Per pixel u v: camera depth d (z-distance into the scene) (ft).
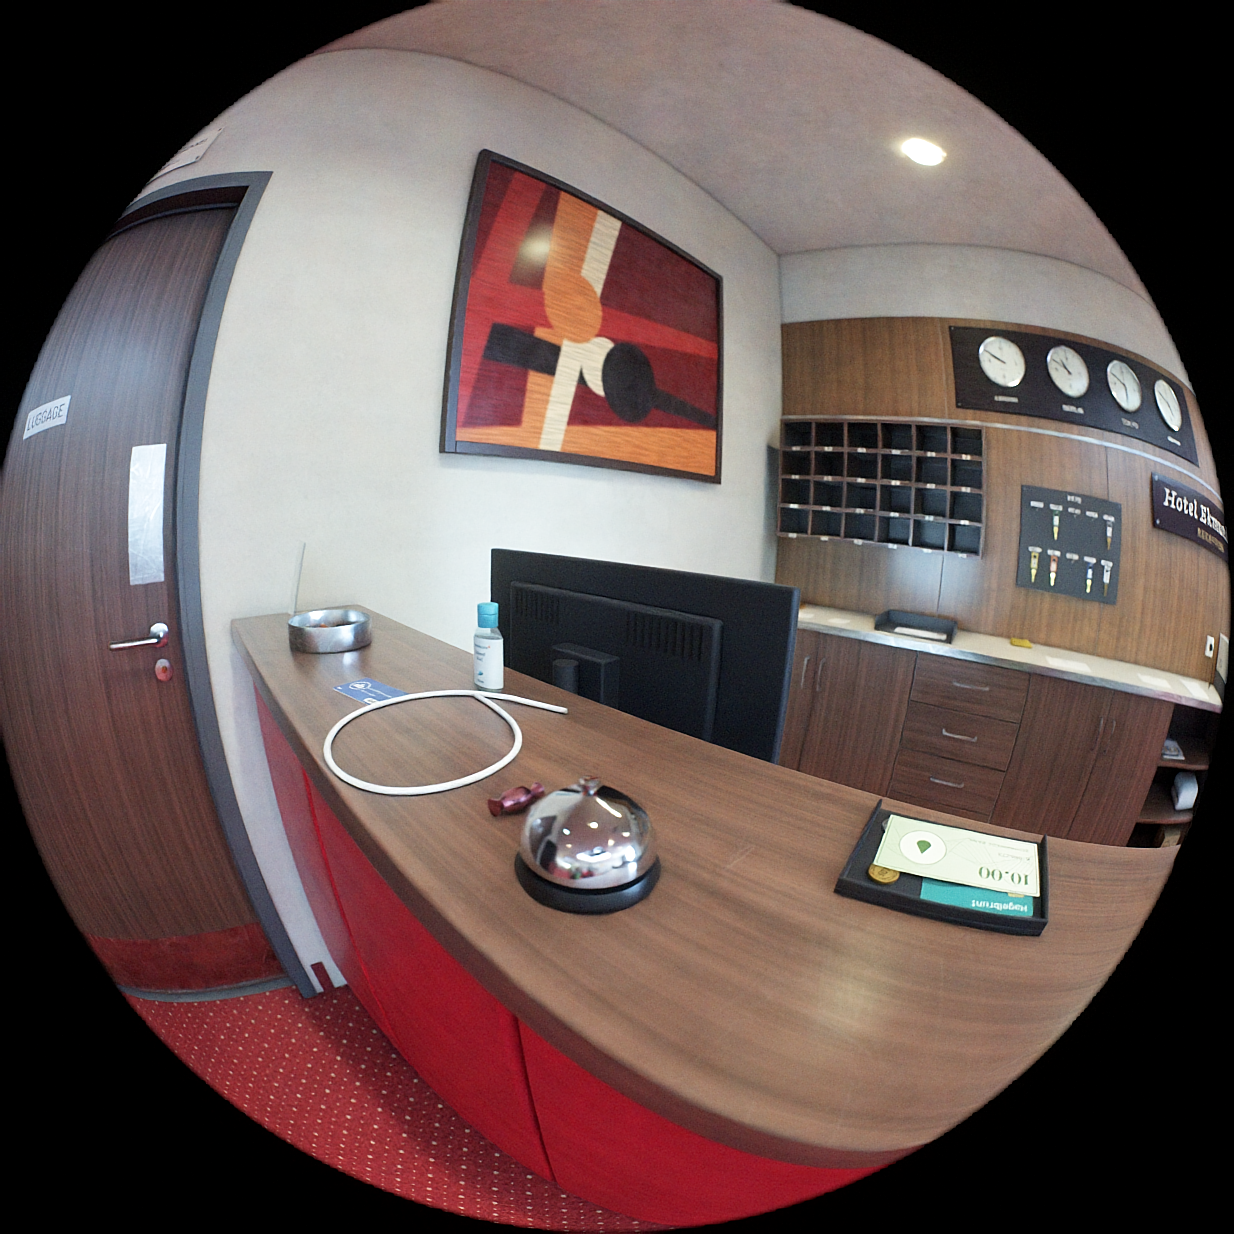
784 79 2.718
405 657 2.241
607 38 2.364
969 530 5.999
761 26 1.728
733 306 6.436
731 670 1.898
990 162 2.535
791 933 0.721
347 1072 2.333
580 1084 0.759
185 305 2.123
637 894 0.821
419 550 3.744
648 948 0.708
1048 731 4.308
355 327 2.993
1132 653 4.128
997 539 5.725
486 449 3.925
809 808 1.134
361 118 2.268
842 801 1.154
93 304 1.312
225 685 2.719
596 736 1.551
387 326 3.173
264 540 2.837
